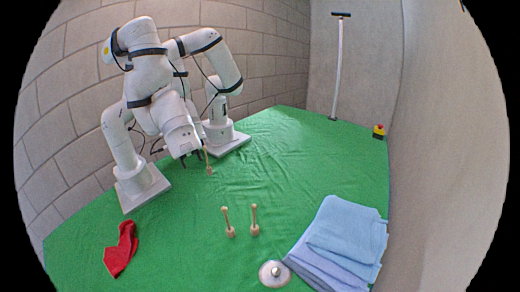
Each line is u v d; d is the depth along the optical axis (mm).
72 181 419
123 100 351
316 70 2137
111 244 245
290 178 524
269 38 1345
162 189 440
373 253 253
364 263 237
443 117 352
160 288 198
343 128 879
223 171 554
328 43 1819
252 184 501
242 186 493
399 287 227
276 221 384
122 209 343
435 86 430
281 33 1448
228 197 453
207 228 358
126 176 368
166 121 301
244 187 490
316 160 609
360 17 1325
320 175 533
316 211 405
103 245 230
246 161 605
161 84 288
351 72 1821
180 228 348
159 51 250
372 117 1888
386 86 1574
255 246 323
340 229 317
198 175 531
